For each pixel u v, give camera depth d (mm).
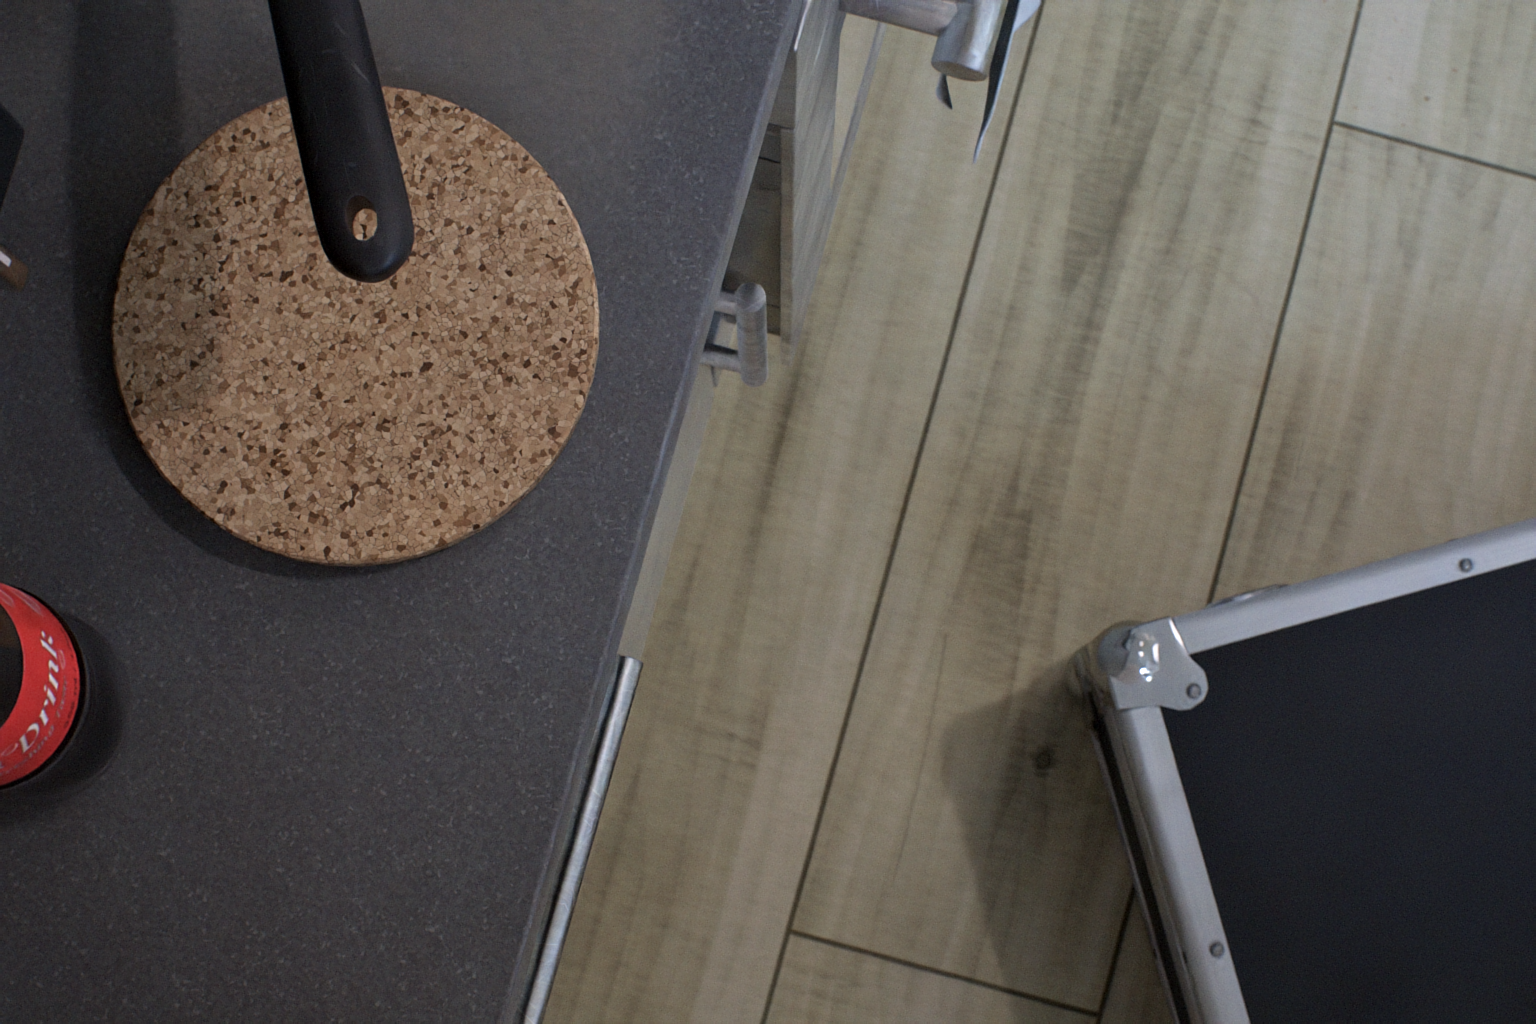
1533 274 1876
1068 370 1868
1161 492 1858
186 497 929
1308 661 1673
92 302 948
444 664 933
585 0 960
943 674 1844
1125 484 1859
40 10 960
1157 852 1668
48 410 944
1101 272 1876
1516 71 1893
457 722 931
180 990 920
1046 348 1870
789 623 1848
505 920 923
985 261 1877
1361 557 1853
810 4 1009
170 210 941
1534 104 1890
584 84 957
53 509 940
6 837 926
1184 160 1885
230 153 943
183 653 934
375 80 874
